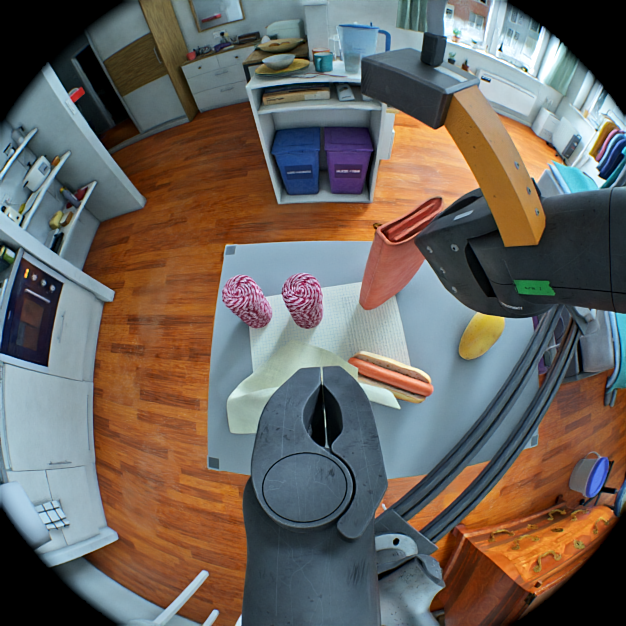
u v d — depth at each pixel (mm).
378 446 111
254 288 319
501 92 1623
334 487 94
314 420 162
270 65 705
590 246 60
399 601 125
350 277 422
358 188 1468
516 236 94
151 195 1742
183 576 843
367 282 323
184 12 864
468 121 67
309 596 52
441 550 863
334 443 115
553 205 81
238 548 953
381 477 95
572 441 928
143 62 1131
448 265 176
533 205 81
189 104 1950
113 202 1546
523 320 377
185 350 1317
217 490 1077
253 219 1541
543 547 377
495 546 603
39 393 744
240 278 324
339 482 96
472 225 127
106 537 797
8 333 558
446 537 892
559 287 87
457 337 380
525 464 963
